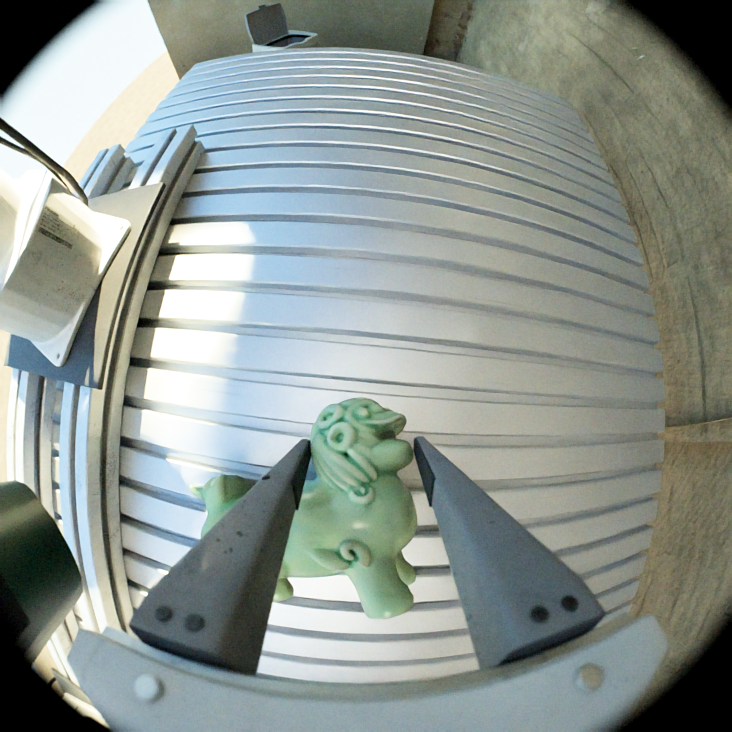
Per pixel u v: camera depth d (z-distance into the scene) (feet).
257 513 0.275
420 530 0.649
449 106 0.889
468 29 3.016
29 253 0.301
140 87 4.242
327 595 0.571
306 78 0.896
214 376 0.659
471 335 0.703
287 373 0.670
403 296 0.730
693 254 0.739
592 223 0.830
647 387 0.710
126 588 0.510
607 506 0.672
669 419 0.897
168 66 4.456
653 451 0.671
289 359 0.671
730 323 0.564
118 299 0.529
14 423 0.466
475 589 0.189
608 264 0.785
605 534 0.617
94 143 3.780
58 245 0.370
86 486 0.460
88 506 0.453
